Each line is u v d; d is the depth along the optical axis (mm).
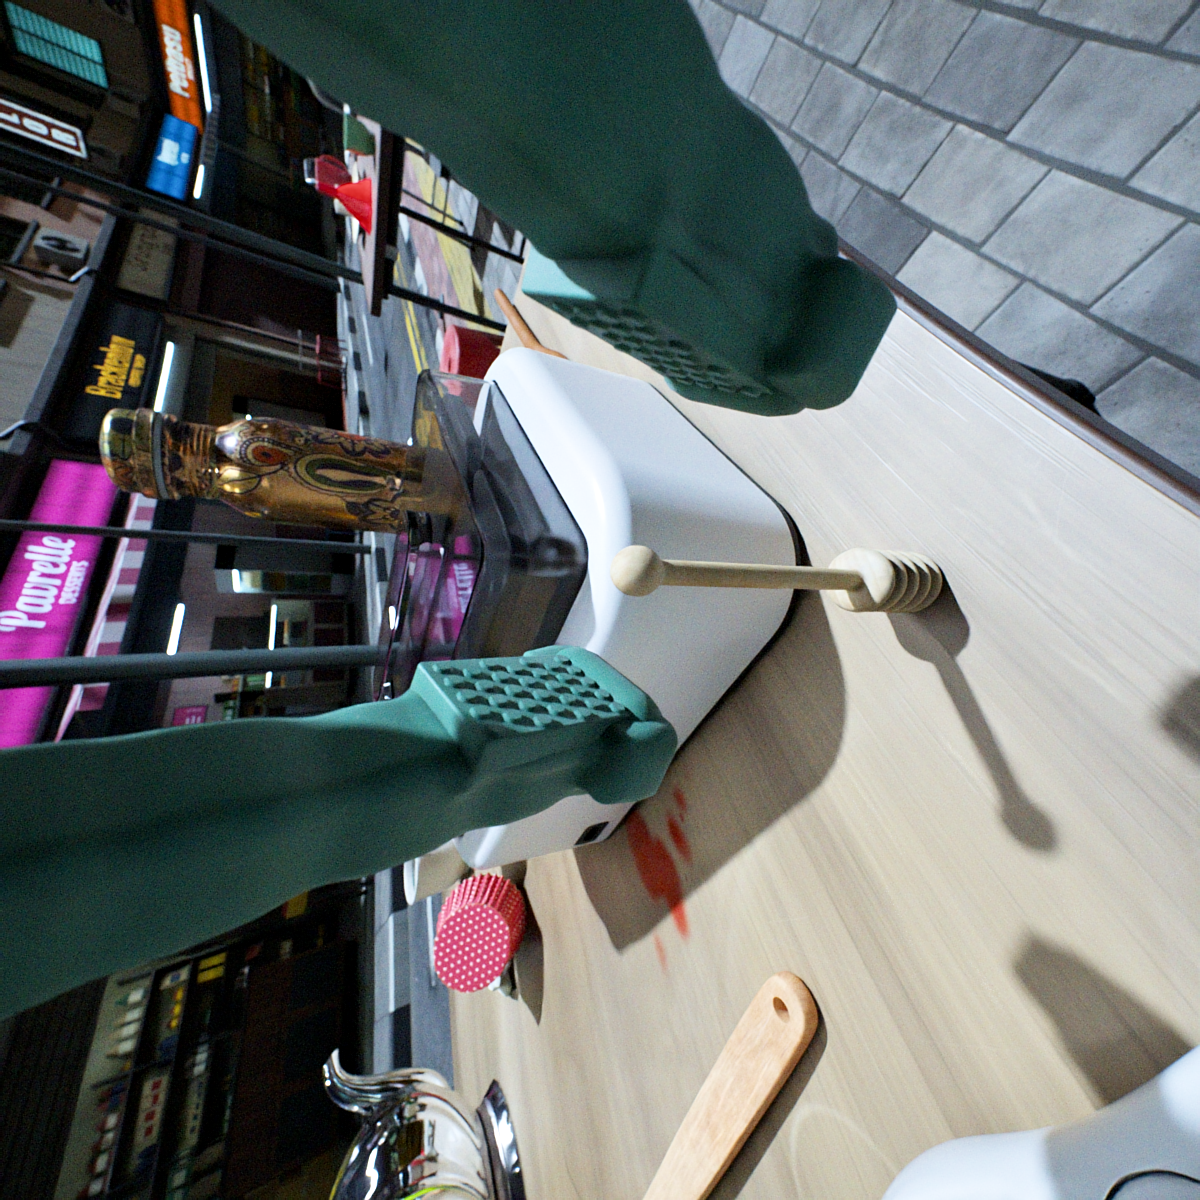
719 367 66
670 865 270
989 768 151
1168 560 124
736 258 58
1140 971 129
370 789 62
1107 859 132
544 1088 389
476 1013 523
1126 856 130
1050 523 141
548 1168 379
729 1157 222
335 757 64
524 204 51
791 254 65
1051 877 141
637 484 174
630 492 170
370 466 397
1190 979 123
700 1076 251
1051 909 141
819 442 198
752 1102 210
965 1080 159
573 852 363
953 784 158
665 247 52
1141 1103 109
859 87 1060
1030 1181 112
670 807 270
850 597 156
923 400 168
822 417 198
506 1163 419
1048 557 141
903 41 992
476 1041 518
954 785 158
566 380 229
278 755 61
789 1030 197
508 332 507
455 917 393
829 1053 194
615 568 112
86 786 51
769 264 63
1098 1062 135
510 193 51
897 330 176
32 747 54
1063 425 141
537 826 257
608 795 85
